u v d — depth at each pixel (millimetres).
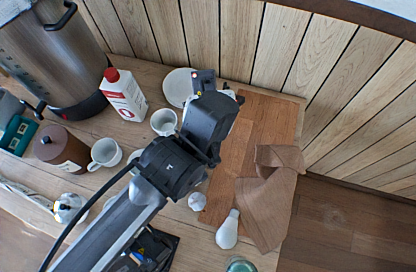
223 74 796
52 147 545
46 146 547
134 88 641
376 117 745
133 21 683
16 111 733
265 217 614
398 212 1363
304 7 481
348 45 539
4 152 704
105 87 583
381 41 494
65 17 446
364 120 782
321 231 1335
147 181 266
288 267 1260
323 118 852
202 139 302
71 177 670
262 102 764
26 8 386
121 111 689
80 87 627
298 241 1316
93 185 660
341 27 501
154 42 748
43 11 426
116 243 242
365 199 1404
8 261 1246
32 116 758
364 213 1369
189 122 302
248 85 796
